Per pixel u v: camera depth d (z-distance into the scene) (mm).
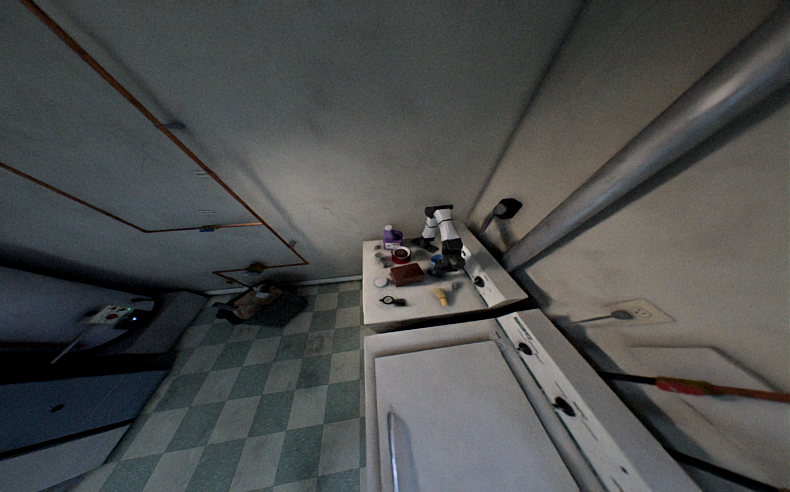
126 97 449
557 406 455
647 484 318
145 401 1094
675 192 360
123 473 889
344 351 1326
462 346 619
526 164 692
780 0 248
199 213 870
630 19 382
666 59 346
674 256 375
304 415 1051
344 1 406
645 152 334
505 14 453
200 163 612
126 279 1315
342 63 491
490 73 551
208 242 1072
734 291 315
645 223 408
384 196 933
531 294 770
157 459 923
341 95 551
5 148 558
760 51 226
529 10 452
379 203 972
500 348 628
